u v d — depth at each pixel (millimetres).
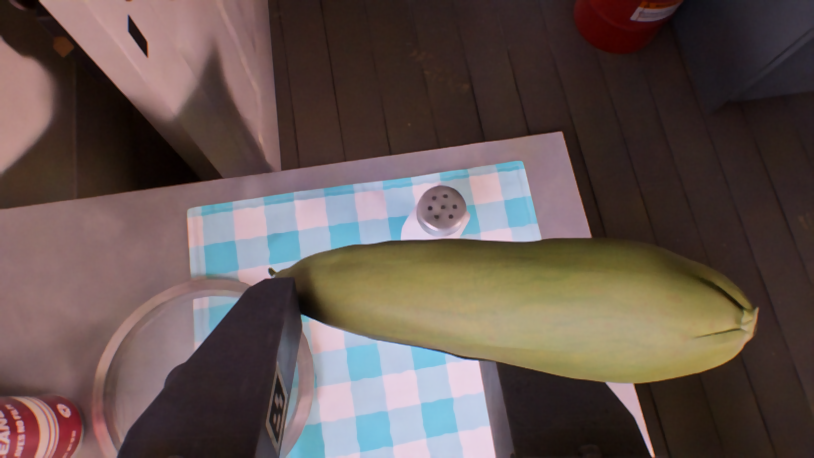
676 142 1582
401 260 152
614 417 135
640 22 1514
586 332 110
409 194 510
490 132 1561
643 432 460
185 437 130
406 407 455
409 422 451
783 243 1507
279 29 1624
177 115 649
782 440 1354
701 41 1590
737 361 1405
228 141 896
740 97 1488
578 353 113
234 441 129
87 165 728
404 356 467
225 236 489
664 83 1638
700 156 1573
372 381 459
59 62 698
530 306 118
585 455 120
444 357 468
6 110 572
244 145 1048
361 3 1666
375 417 451
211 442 128
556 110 1593
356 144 1528
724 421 1360
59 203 491
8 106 577
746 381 1392
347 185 510
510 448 131
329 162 1508
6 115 571
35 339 456
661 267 105
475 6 1685
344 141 1528
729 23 1470
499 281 125
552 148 533
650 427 1346
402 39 1636
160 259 481
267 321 161
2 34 587
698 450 1336
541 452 127
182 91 680
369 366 463
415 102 1576
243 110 1069
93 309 466
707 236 1502
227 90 949
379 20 1652
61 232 484
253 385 142
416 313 142
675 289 103
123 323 454
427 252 147
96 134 769
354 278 162
